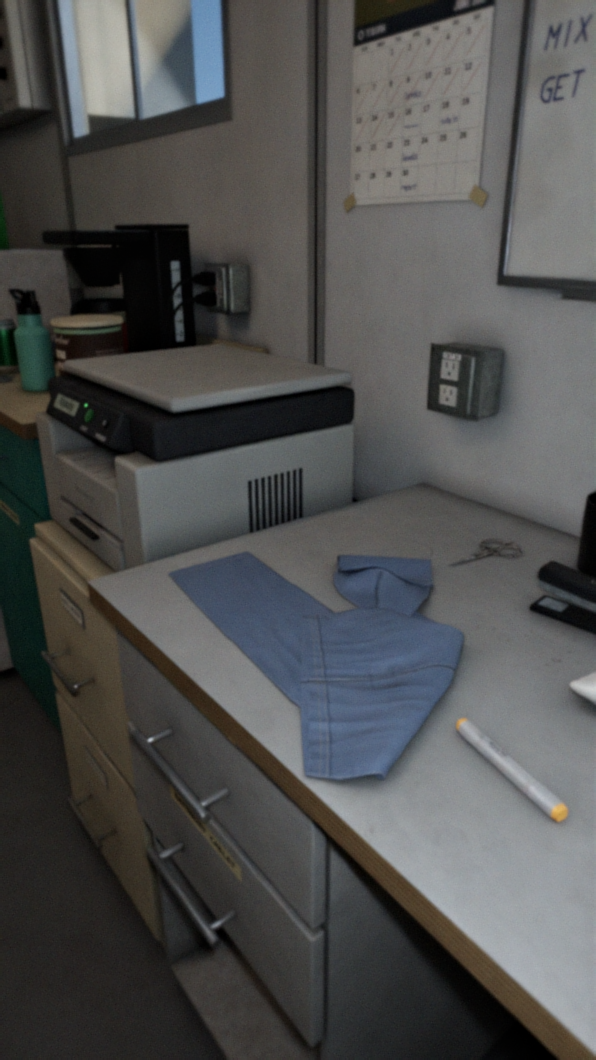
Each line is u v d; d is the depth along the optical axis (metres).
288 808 0.655
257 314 1.522
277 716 0.645
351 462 1.163
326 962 0.715
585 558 0.898
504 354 1.047
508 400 1.061
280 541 1.011
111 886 1.407
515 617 0.808
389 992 0.814
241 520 1.058
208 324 1.692
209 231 1.591
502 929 0.447
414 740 0.613
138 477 0.931
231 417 0.990
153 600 0.850
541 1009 0.405
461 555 0.964
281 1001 0.785
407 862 0.495
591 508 0.874
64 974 1.241
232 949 1.227
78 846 1.500
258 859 0.739
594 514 0.870
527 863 0.493
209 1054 1.119
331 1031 0.758
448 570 0.921
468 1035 1.012
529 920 0.453
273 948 0.766
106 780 1.248
